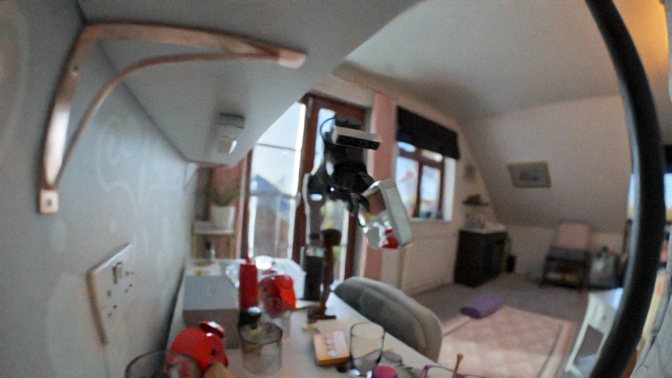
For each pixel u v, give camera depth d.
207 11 0.109
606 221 2.103
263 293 0.600
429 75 2.084
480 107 2.569
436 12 1.222
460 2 1.072
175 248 0.715
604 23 0.058
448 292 2.767
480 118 2.876
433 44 1.588
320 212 0.842
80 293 0.114
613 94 1.242
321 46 0.158
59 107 0.076
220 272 0.892
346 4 0.112
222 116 0.313
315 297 0.753
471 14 1.151
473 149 3.342
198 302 0.411
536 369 0.999
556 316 1.685
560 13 0.799
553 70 1.406
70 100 0.088
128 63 0.147
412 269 2.593
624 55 0.053
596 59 0.986
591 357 0.793
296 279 0.949
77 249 0.121
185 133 0.429
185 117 0.326
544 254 3.137
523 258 3.482
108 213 0.194
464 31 1.344
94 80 0.118
